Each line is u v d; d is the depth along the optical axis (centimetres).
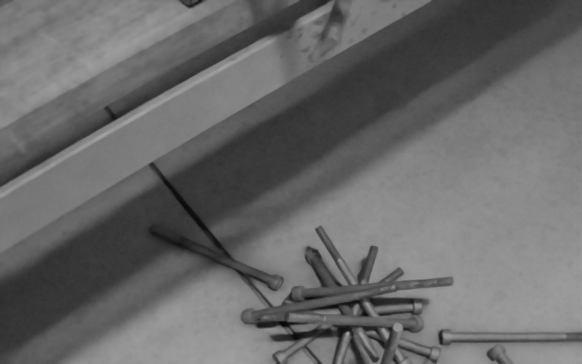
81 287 53.1
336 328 50.3
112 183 26.2
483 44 65.9
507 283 51.6
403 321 48.8
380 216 55.6
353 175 57.9
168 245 55.0
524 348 48.6
